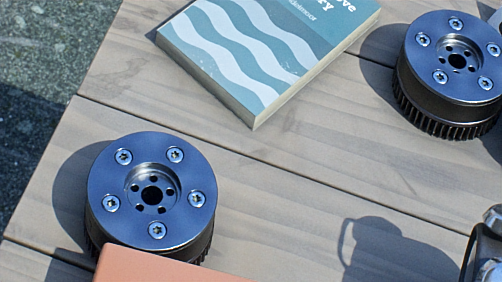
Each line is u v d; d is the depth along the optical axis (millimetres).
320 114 1020
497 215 811
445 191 982
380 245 934
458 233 959
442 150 1012
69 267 880
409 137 1017
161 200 882
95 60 1025
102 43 1040
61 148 954
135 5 1078
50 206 914
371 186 974
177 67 1033
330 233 935
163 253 846
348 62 1068
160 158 898
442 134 1025
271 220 935
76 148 956
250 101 992
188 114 998
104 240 855
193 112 1001
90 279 875
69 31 2059
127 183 883
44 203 915
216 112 1004
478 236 818
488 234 819
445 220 961
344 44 1070
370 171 985
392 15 1118
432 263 930
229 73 1011
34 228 898
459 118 1000
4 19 2055
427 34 1034
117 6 2117
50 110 1932
